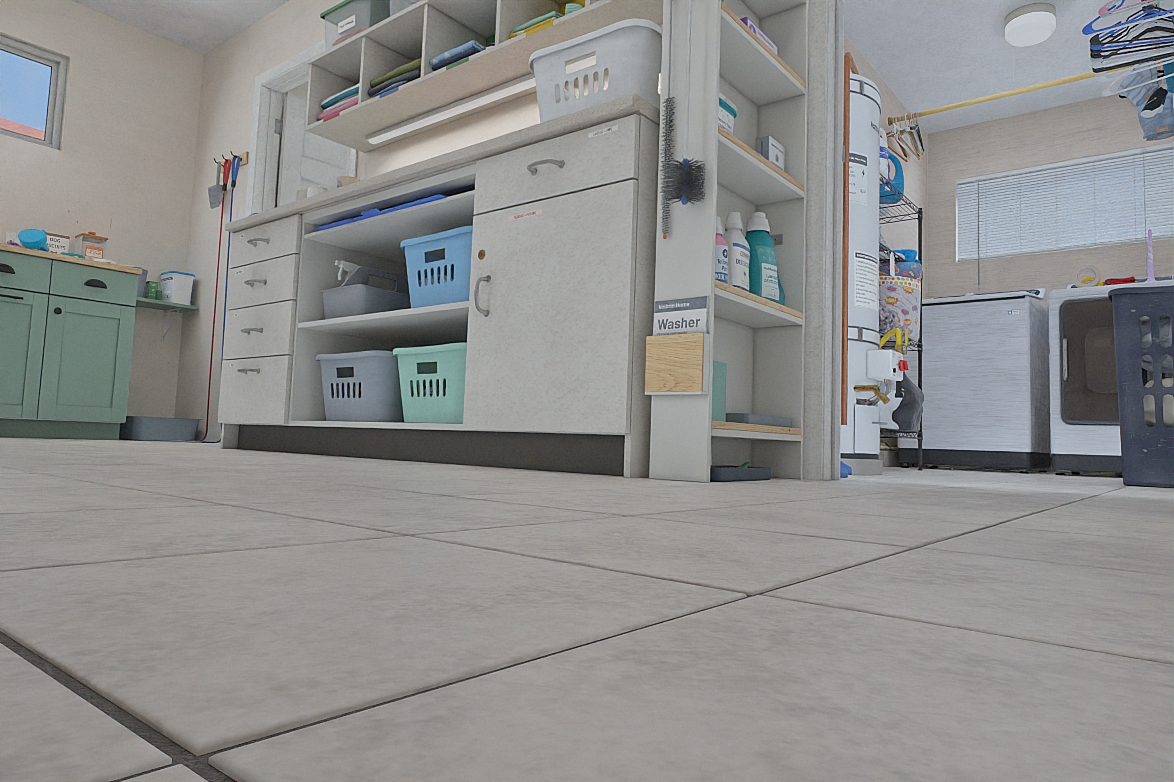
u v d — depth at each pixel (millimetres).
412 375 2378
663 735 207
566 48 2036
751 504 1078
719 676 262
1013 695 253
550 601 376
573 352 1873
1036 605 411
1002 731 219
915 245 5293
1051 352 3974
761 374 2158
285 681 240
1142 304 2554
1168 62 3175
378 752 189
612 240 1827
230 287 3041
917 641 321
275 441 2874
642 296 1817
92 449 2372
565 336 1895
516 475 1685
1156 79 3325
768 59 1965
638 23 1909
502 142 2066
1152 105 3502
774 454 2112
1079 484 2538
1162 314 2519
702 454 1680
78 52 4272
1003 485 2181
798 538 684
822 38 2162
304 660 263
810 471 2068
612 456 1870
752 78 2068
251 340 2895
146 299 4295
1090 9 3981
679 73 1809
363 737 198
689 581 447
